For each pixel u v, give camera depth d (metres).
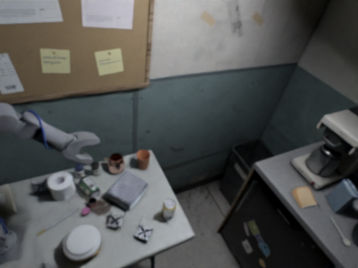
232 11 1.176
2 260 0.966
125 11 0.940
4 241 0.941
